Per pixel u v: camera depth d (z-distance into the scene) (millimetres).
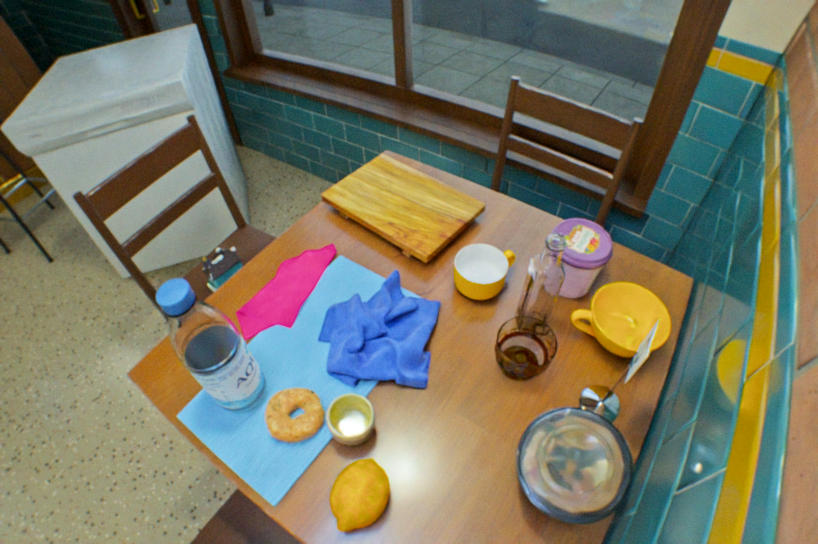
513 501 563
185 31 1525
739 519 263
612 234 1432
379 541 533
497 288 754
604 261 703
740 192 723
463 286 757
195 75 1436
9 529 1133
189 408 650
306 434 603
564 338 732
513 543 527
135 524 1164
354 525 510
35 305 1730
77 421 1378
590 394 655
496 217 929
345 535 538
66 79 1303
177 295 465
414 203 900
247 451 607
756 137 748
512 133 1494
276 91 1948
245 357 579
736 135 963
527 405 656
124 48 1463
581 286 754
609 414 632
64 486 1225
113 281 1816
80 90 1222
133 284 1802
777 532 224
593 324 674
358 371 665
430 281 818
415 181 947
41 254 1950
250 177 2275
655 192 1227
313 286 806
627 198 1273
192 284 1199
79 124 1180
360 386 677
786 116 589
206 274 1108
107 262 1896
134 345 1595
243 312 765
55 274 1855
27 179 1963
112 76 1274
